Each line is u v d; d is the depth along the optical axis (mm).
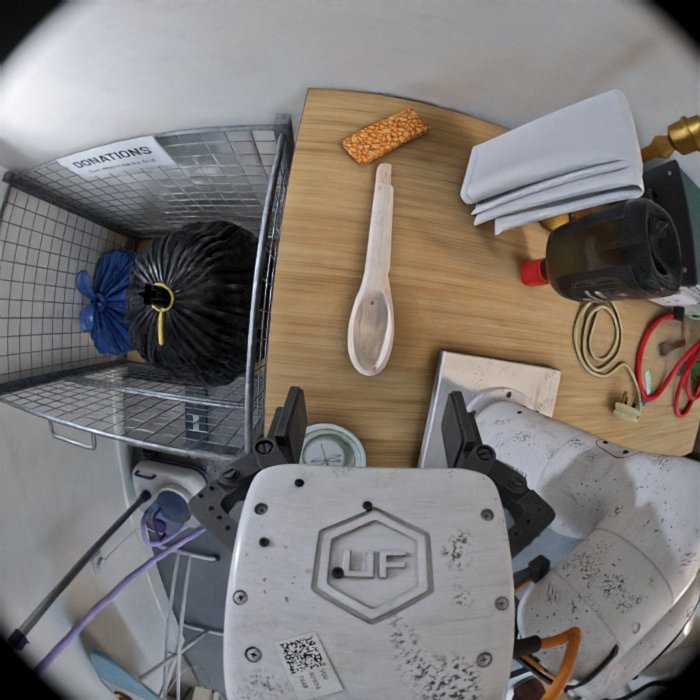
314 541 90
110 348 797
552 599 115
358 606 71
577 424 418
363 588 77
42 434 617
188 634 1294
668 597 69
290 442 149
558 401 409
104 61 195
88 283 647
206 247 575
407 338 376
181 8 157
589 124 188
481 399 364
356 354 347
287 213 350
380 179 346
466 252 377
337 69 315
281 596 73
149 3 129
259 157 530
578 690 74
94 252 848
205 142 452
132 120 367
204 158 566
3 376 457
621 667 75
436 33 226
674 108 168
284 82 342
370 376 374
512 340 392
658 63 118
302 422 177
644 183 311
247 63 290
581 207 221
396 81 333
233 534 109
